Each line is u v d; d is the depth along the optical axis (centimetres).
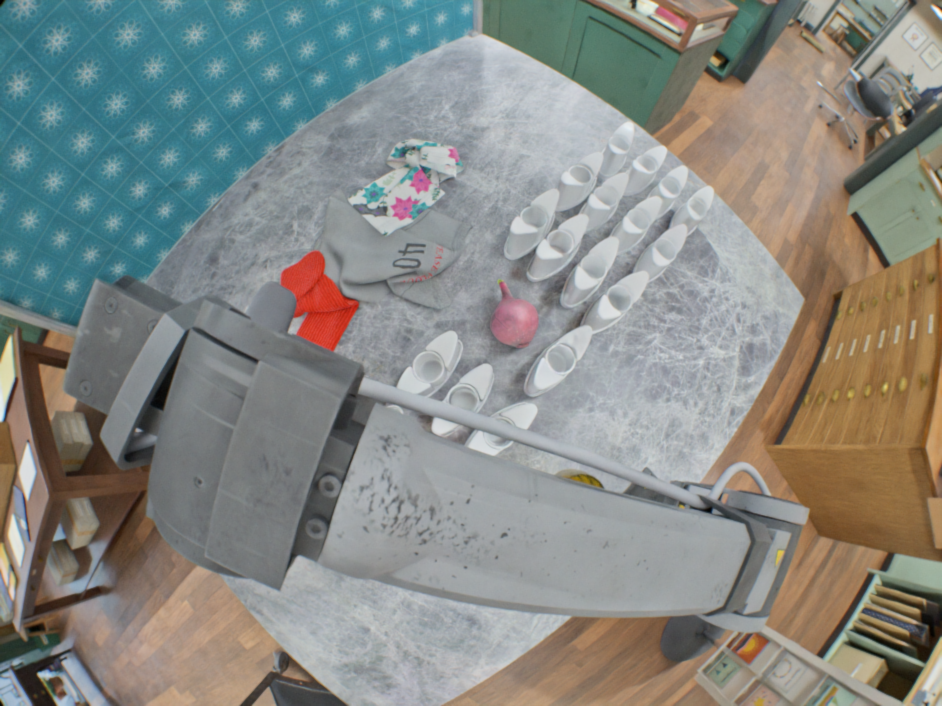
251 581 49.0
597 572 9.8
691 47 92.4
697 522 11.5
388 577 8.5
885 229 136.5
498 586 9.1
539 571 9.4
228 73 41.9
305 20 43.5
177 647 108.5
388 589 49.7
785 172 168.1
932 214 88.1
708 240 61.8
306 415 7.4
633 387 56.2
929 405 48.7
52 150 21.6
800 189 165.9
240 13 32.9
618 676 113.1
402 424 9.7
